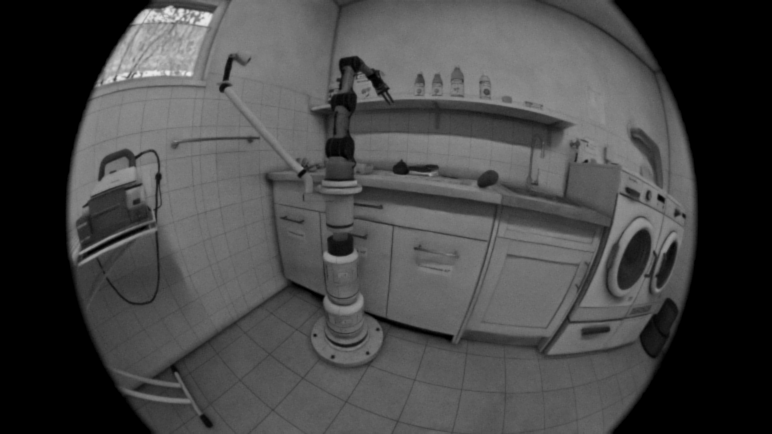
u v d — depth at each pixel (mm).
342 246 755
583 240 558
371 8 1079
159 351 336
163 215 503
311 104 1324
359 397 629
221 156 777
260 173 1057
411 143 1334
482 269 792
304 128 1328
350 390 663
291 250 1226
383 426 484
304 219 1097
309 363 782
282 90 1031
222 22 425
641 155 463
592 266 548
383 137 1400
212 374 500
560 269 634
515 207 673
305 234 1126
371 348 889
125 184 206
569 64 643
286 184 1091
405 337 1020
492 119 1068
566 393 370
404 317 1002
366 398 626
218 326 790
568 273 616
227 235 889
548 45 667
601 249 499
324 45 1222
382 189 860
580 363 499
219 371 540
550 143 927
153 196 439
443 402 589
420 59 1125
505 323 804
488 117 1075
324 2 967
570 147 865
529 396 479
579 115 758
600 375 306
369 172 1029
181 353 480
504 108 886
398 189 790
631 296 361
